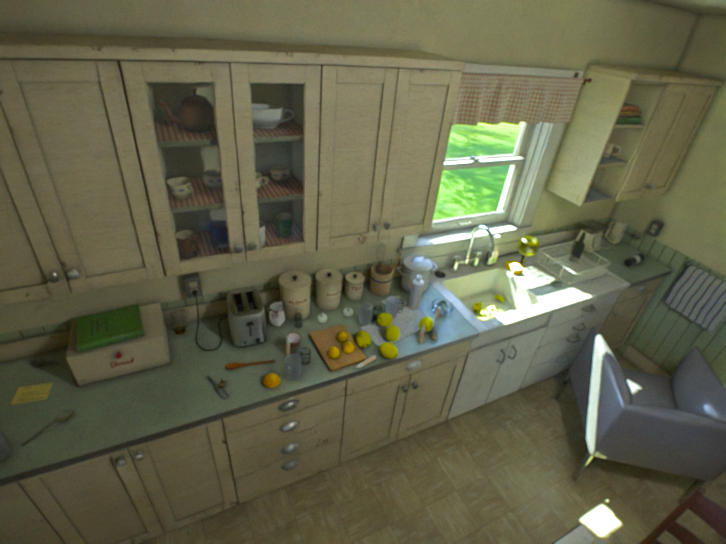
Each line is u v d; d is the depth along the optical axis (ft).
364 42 5.608
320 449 7.059
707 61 8.419
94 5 4.136
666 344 10.295
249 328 6.136
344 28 5.391
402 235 6.472
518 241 9.581
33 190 3.903
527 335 8.268
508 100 7.003
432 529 7.112
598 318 9.475
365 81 4.842
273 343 6.469
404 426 7.988
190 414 5.243
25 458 4.524
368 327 6.984
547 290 8.541
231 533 6.754
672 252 9.786
